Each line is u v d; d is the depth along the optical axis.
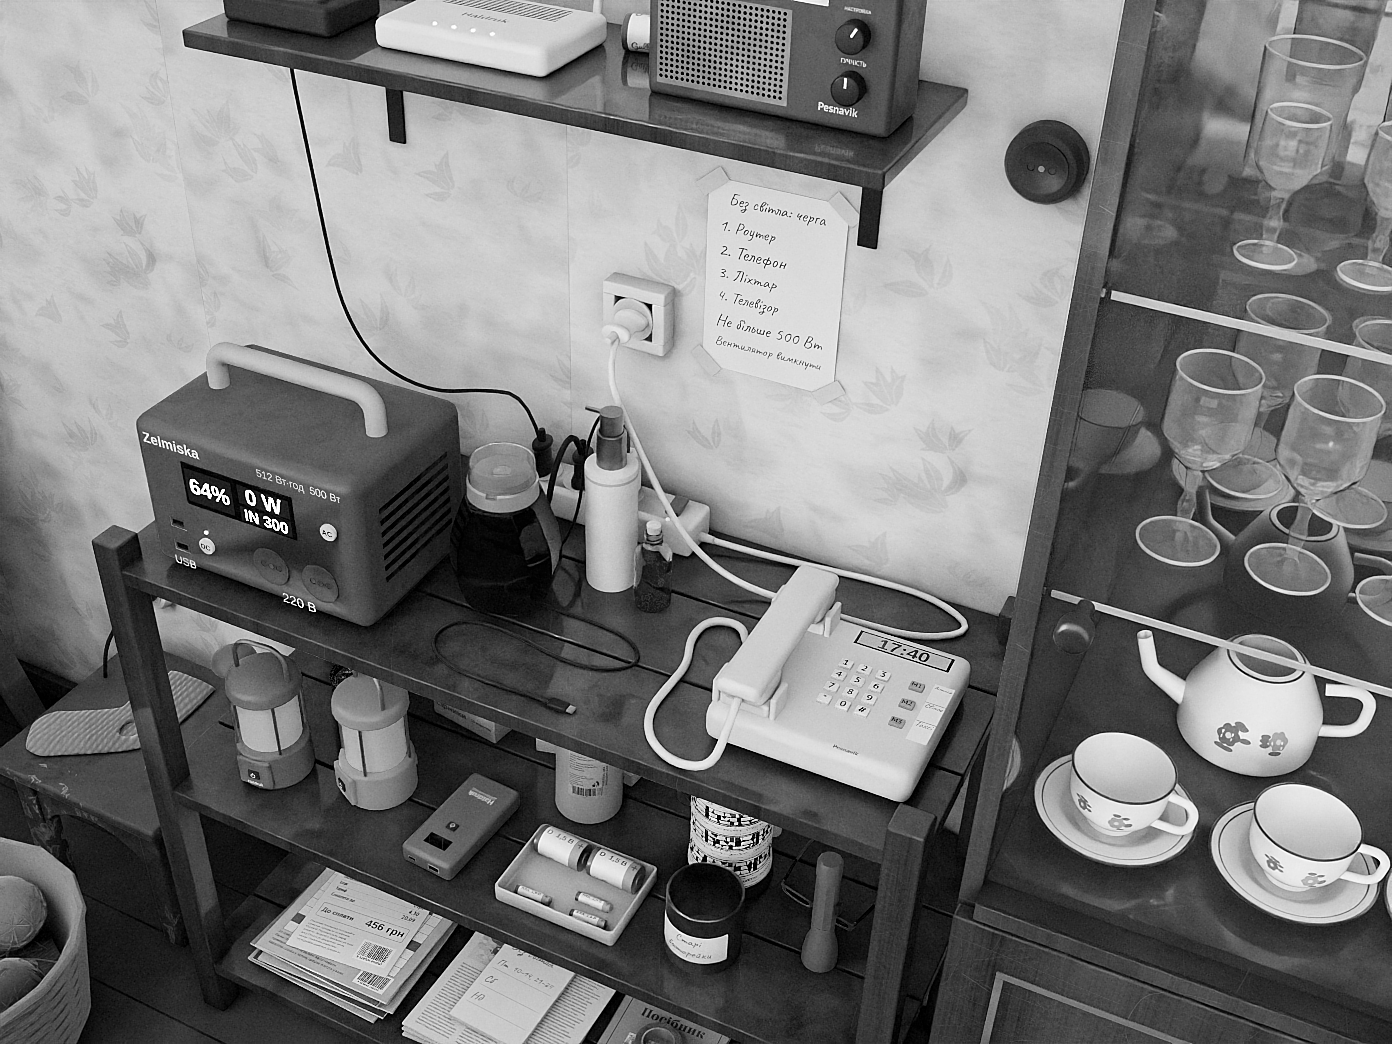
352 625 1.601
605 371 1.719
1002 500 1.579
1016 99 1.358
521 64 1.353
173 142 1.827
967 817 1.770
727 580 1.683
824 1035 1.600
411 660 1.559
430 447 1.585
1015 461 1.548
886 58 1.224
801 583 1.537
